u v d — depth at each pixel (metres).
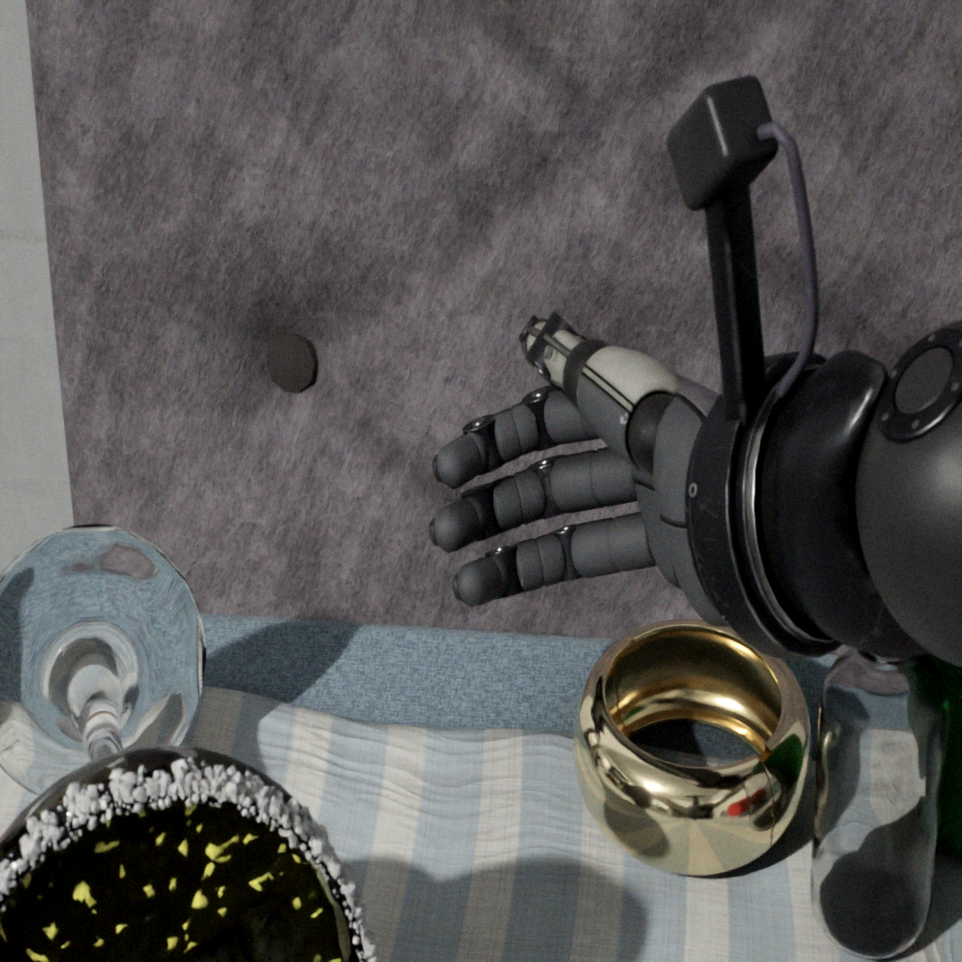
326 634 0.794
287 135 0.983
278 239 1.006
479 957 0.695
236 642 0.793
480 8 0.953
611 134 0.968
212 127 0.986
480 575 0.708
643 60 0.948
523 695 0.771
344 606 1.081
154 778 0.560
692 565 0.625
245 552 1.077
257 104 0.979
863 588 0.577
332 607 1.082
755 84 0.547
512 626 1.072
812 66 0.935
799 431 0.567
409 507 1.057
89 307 1.034
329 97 0.973
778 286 0.985
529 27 0.950
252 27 0.964
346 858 0.723
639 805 0.694
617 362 0.659
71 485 1.094
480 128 0.969
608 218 0.978
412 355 1.021
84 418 1.063
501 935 0.700
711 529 0.594
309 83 0.971
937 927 0.695
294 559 1.074
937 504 0.529
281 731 0.760
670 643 0.751
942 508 0.528
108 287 1.027
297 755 0.752
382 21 0.955
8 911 0.567
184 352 1.037
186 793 0.560
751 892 0.707
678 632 0.748
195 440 1.056
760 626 0.598
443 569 1.065
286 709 0.767
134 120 0.989
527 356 0.701
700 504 0.596
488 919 0.705
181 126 0.988
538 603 1.070
